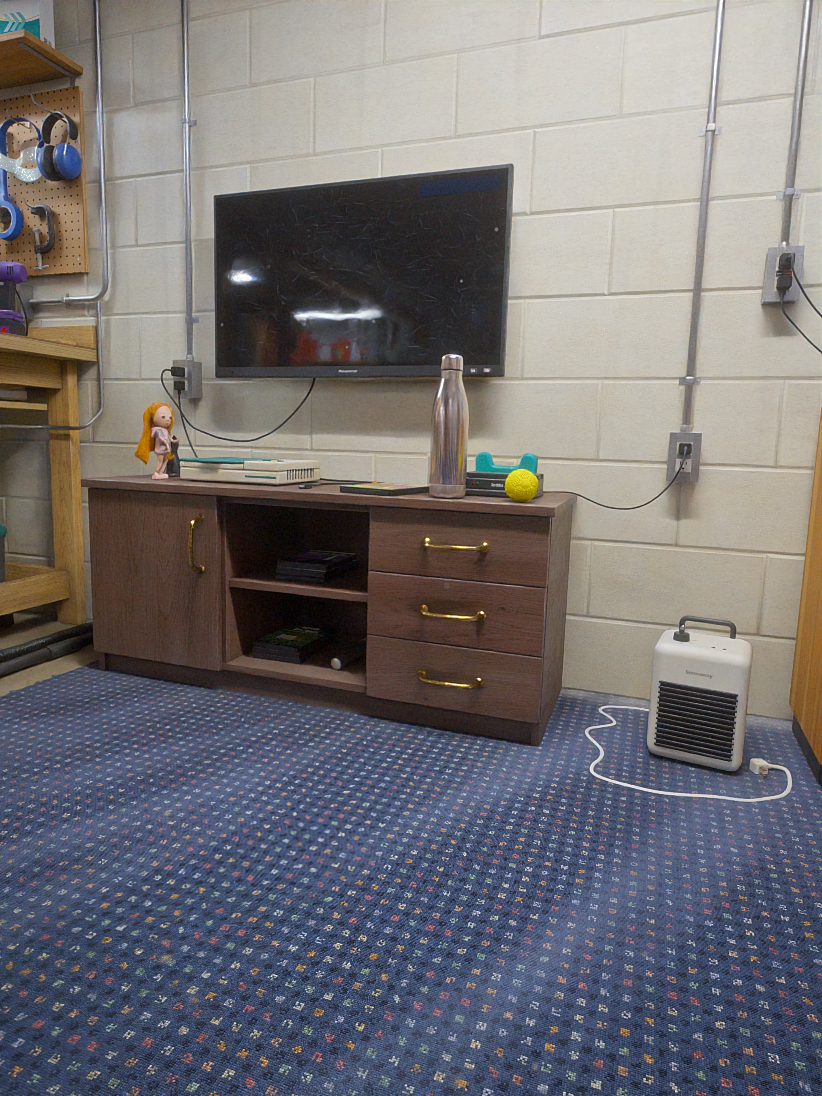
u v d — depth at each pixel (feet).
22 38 6.221
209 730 4.882
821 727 4.246
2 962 2.716
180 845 3.516
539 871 3.387
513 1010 2.556
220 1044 2.379
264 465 5.458
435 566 4.798
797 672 5.003
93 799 3.930
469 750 4.684
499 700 4.757
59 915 2.987
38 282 7.337
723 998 2.639
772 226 4.992
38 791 3.999
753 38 4.895
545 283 5.576
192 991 2.601
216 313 6.281
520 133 5.502
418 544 4.822
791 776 4.443
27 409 7.227
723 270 5.133
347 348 5.885
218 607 5.480
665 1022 2.522
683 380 5.309
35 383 6.808
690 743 4.497
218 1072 2.275
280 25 6.077
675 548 5.493
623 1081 2.284
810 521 4.962
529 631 4.626
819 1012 2.586
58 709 5.172
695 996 2.645
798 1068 2.350
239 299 6.182
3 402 6.720
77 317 7.234
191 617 5.566
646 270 5.310
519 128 5.508
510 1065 2.330
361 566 6.232
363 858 3.451
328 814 3.843
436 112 5.707
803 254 4.803
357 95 5.918
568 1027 2.488
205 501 5.384
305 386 6.416
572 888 3.265
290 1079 2.257
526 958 2.815
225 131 6.382
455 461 4.700
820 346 4.982
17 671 5.989
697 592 5.469
